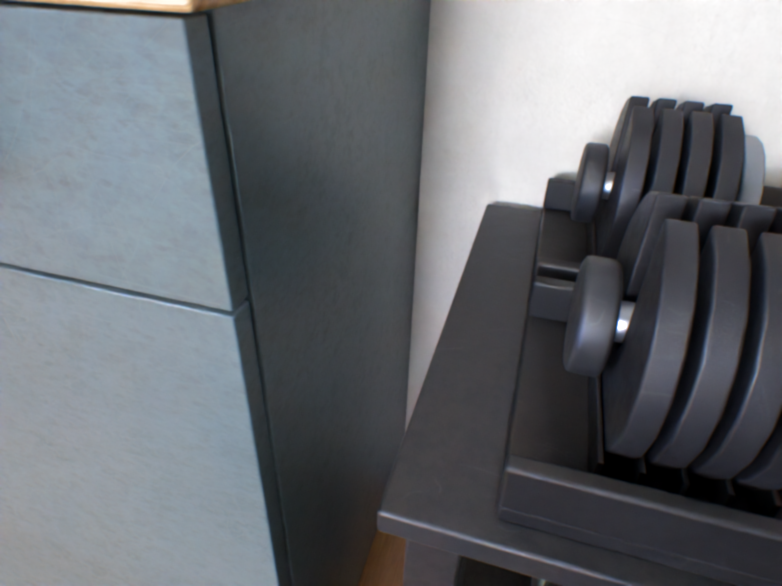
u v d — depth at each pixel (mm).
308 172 356
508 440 338
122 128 253
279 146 310
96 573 562
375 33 432
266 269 323
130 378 358
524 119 622
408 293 759
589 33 559
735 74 540
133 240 290
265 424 367
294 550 472
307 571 523
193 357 327
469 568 780
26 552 590
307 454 459
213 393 340
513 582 764
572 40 566
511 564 300
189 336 318
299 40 310
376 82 457
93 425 405
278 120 303
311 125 347
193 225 272
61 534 534
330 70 360
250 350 325
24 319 358
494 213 638
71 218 295
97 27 229
